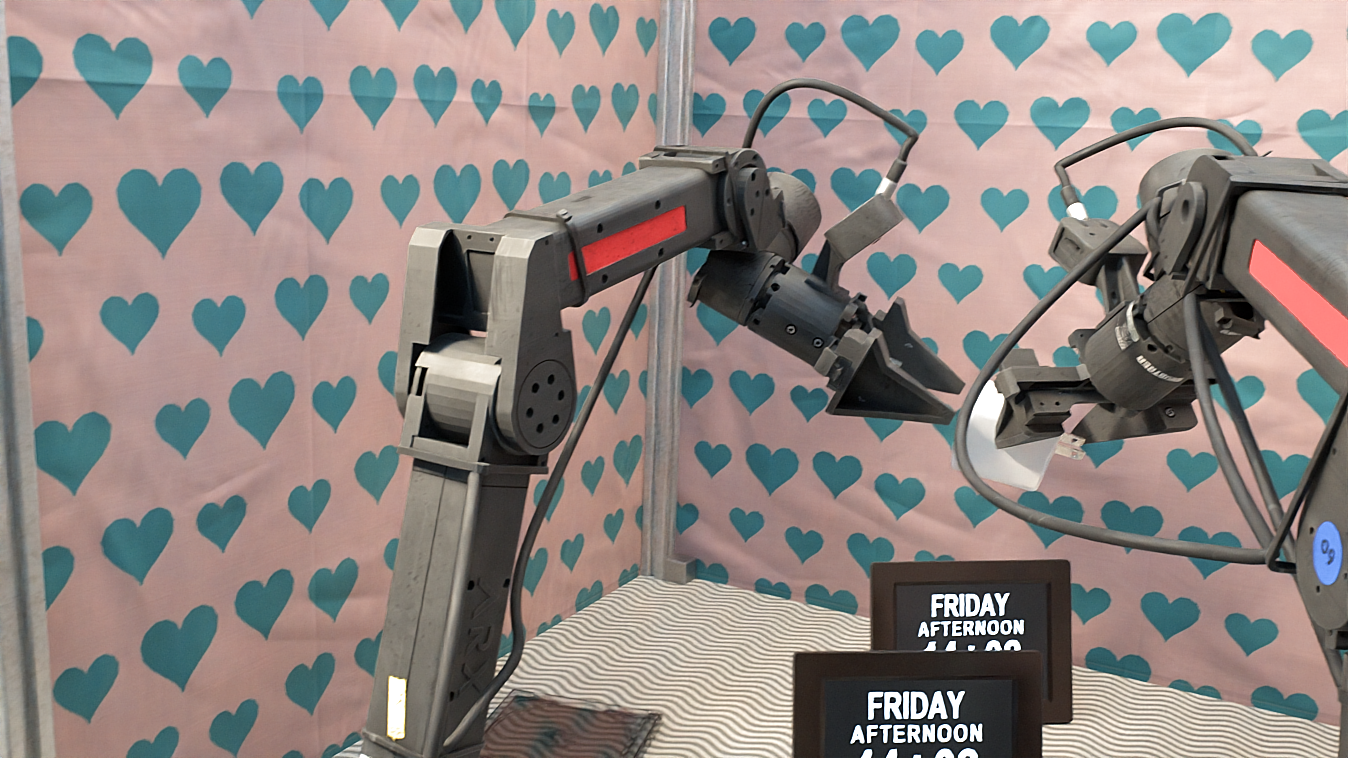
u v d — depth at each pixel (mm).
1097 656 1233
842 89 835
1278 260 559
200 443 851
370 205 968
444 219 1049
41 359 738
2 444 692
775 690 1165
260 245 875
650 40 1309
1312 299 522
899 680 913
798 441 1353
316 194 916
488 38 1070
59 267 740
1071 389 781
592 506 1330
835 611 1362
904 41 1227
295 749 974
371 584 1028
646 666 1205
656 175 792
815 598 1374
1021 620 1119
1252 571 1150
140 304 794
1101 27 1138
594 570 1351
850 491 1333
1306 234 540
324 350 945
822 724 904
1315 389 1101
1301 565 479
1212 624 1175
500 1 1078
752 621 1325
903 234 1259
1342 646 477
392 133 979
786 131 1302
